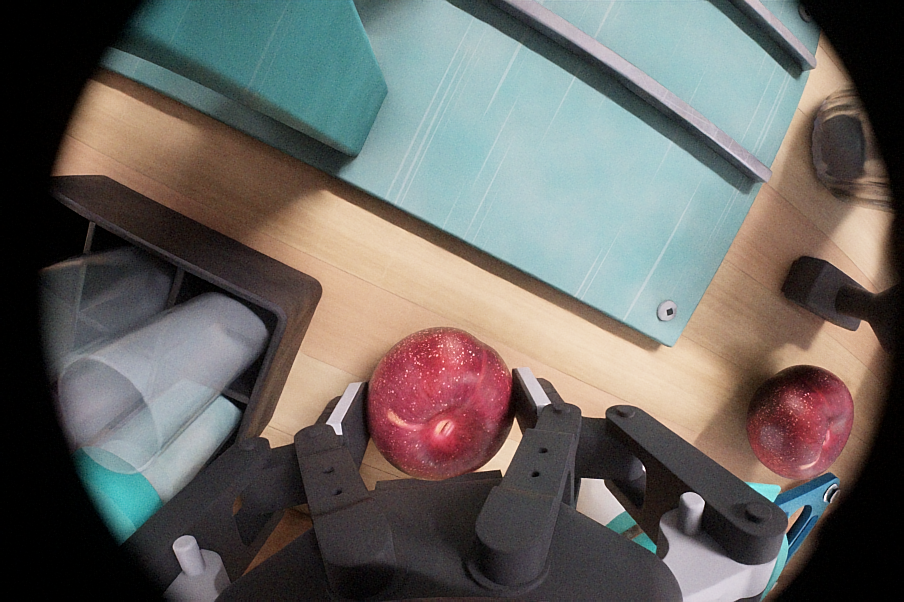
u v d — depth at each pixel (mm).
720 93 151
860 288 155
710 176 159
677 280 168
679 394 192
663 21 142
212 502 79
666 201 159
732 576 59
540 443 90
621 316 170
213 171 146
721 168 158
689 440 199
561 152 151
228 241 146
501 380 139
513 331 174
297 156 142
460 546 68
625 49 144
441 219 152
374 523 64
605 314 170
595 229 159
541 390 133
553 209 156
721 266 177
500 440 139
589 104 147
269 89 58
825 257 183
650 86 140
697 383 191
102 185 128
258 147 146
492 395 135
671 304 169
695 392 192
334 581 56
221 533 80
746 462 209
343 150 122
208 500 80
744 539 61
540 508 65
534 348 177
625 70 138
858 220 181
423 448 133
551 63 143
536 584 58
